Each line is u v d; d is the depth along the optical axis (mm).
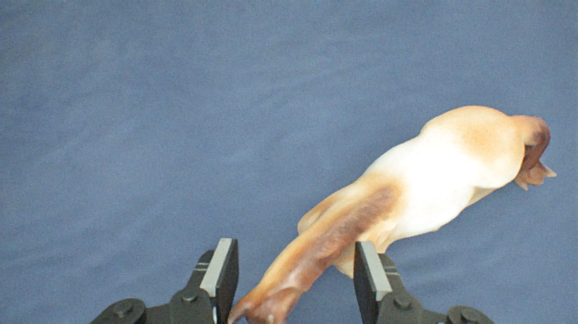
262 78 367
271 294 136
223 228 305
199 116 353
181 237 305
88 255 304
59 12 426
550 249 280
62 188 332
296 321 272
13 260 307
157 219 313
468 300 269
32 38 412
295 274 136
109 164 339
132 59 390
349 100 348
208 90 366
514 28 369
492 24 373
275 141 336
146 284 291
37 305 291
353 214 158
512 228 288
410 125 333
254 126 344
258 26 396
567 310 262
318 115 344
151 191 324
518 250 281
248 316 138
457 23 377
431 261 282
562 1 378
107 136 352
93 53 397
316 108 348
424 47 368
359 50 372
